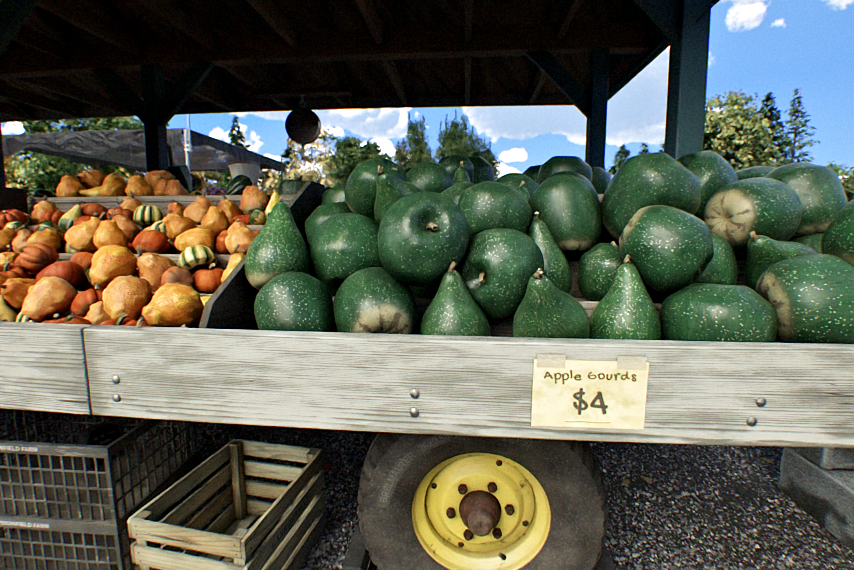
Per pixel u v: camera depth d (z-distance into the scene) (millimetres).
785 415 720
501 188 1004
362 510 1060
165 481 1334
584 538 1003
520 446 991
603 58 2248
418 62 3088
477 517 1019
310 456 1405
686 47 1305
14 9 1504
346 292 862
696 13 1290
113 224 1255
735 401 724
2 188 1544
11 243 1345
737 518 1517
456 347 756
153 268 1101
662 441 744
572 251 1096
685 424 737
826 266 750
